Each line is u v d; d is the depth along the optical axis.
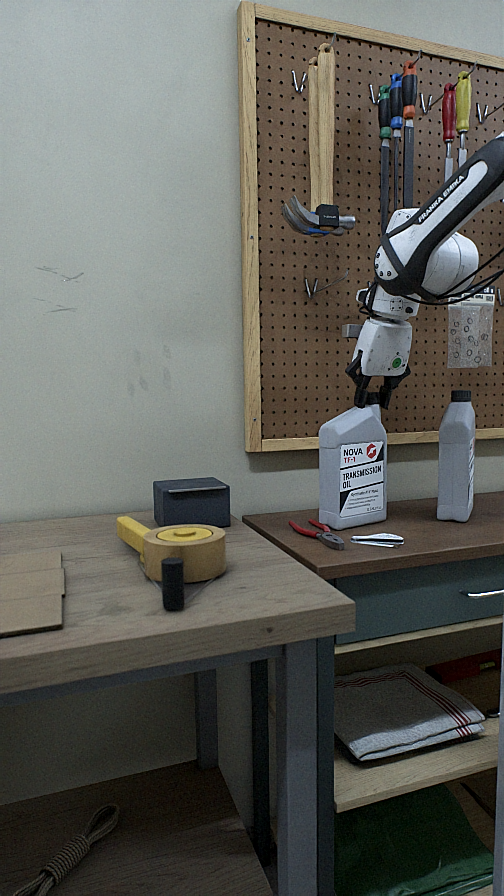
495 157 0.727
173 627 0.577
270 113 1.117
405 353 1.059
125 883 0.903
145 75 1.057
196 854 0.957
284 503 1.246
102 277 1.070
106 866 0.936
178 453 1.155
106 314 1.080
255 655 0.655
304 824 0.693
